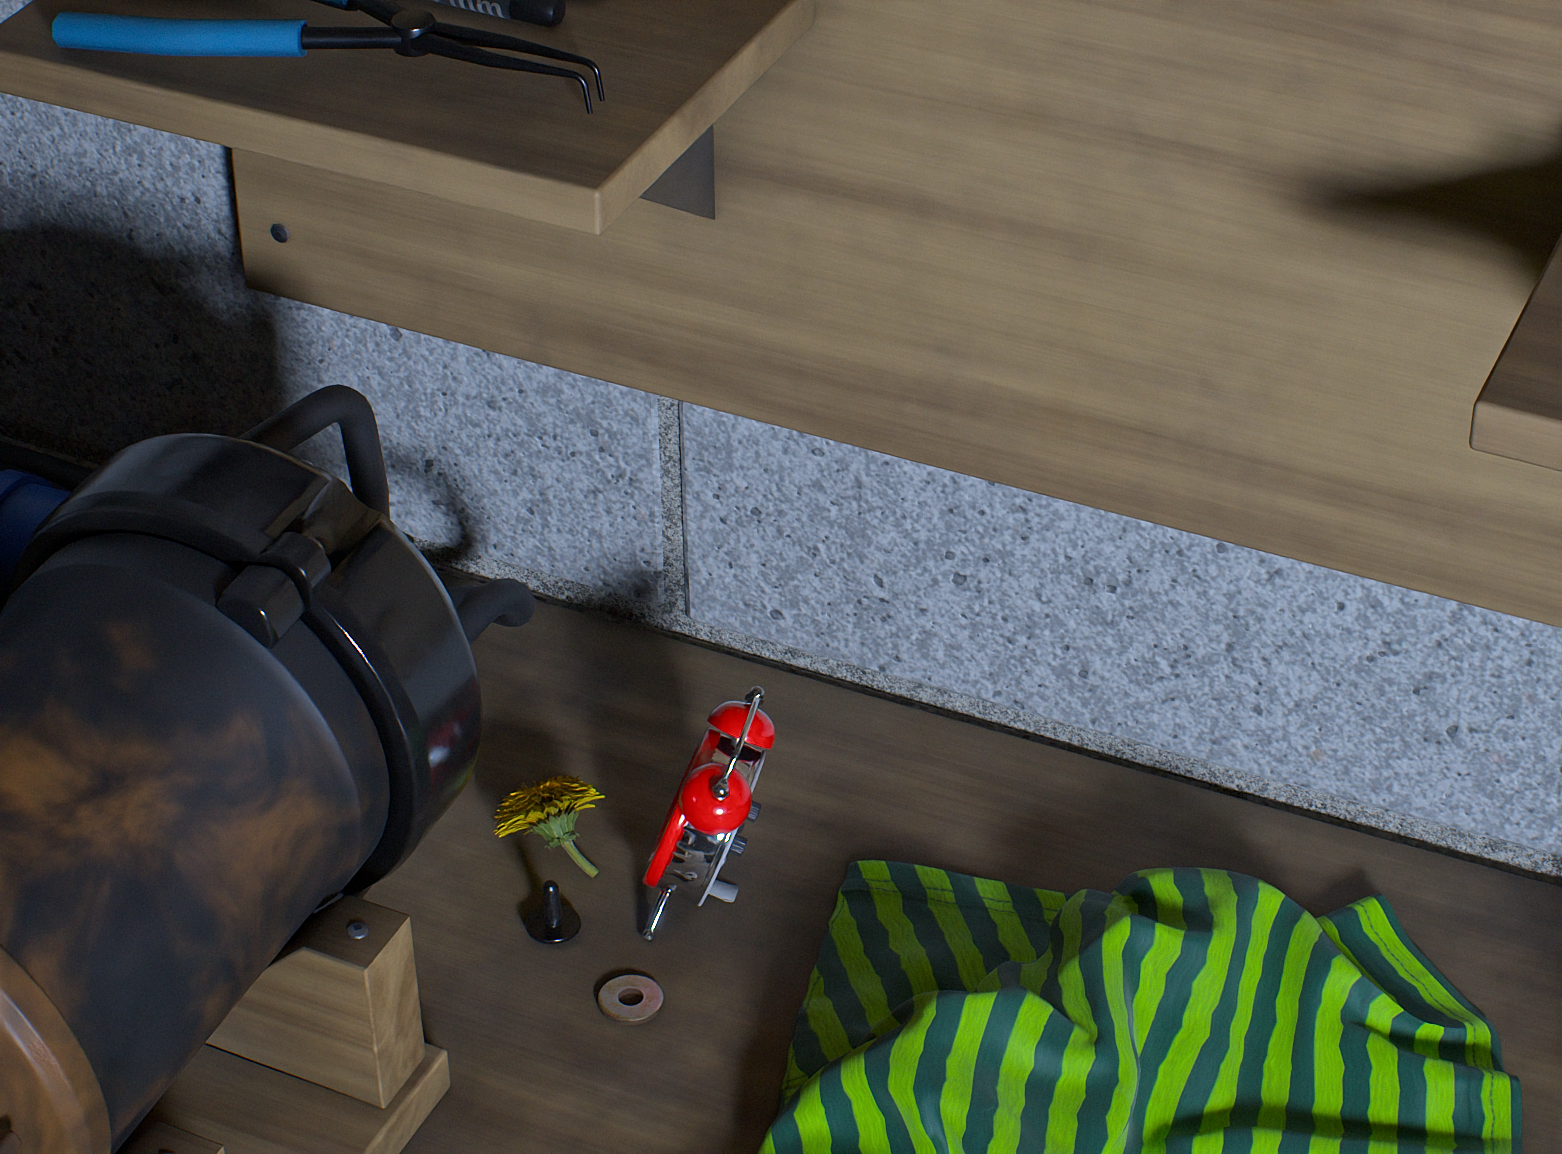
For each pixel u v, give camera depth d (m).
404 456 1.284
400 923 1.014
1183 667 1.186
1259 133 1.036
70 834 0.908
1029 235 1.090
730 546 1.240
